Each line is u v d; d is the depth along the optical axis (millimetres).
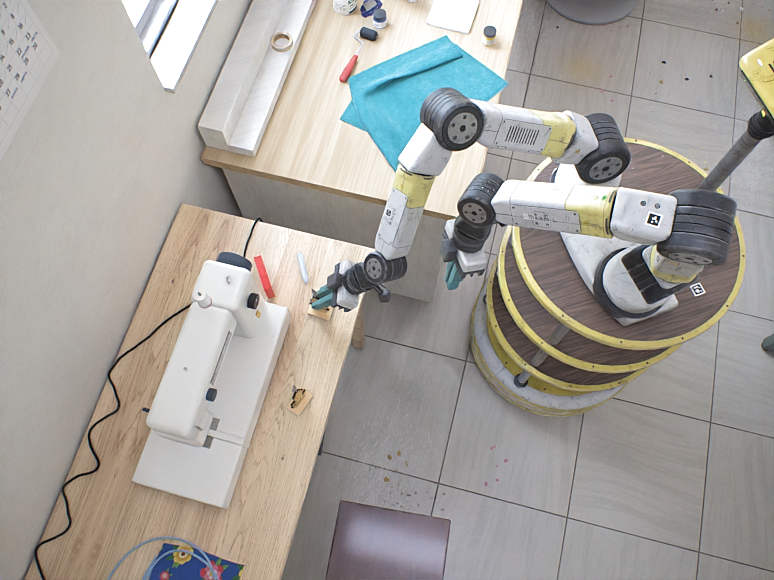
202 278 1439
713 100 2879
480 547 2213
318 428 1607
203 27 1678
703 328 1554
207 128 1809
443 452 2329
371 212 1972
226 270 1446
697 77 2924
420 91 1969
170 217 1817
